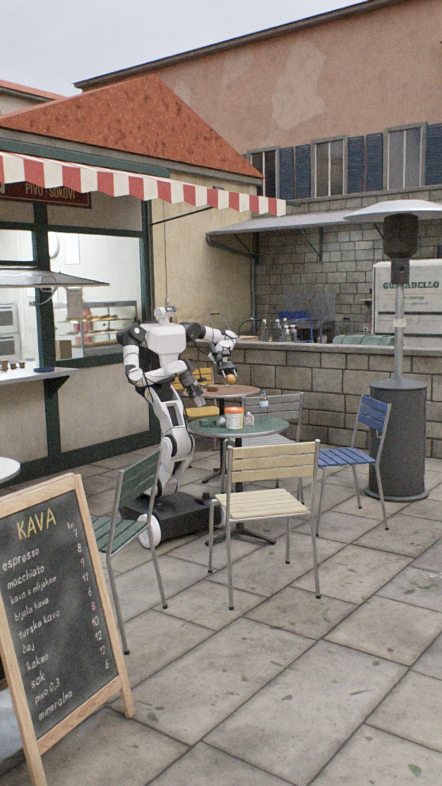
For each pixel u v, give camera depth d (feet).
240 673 9.245
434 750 7.640
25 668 7.136
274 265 49.764
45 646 7.408
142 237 21.610
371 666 9.342
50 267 18.873
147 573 12.553
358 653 9.678
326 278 47.474
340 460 14.426
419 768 7.363
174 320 42.134
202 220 45.911
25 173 12.071
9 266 17.769
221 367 13.767
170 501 14.895
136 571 12.652
